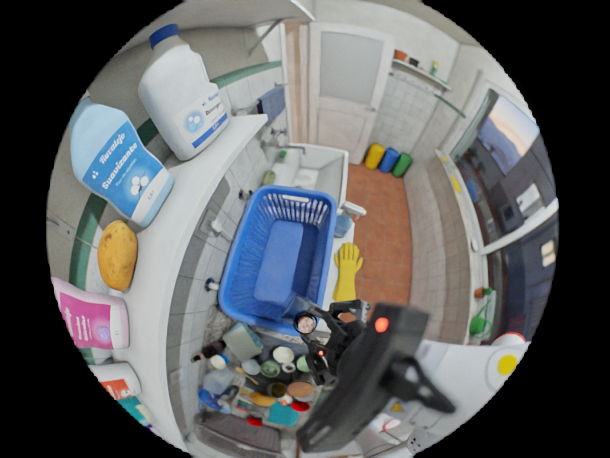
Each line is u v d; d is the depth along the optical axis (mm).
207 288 495
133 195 109
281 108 617
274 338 509
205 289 486
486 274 431
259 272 679
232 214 629
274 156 942
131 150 82
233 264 472
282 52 433
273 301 623
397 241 1611
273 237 756
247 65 316
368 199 1867
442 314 729
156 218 161
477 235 588
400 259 1515
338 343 138
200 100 149
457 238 817
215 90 170
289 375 425
